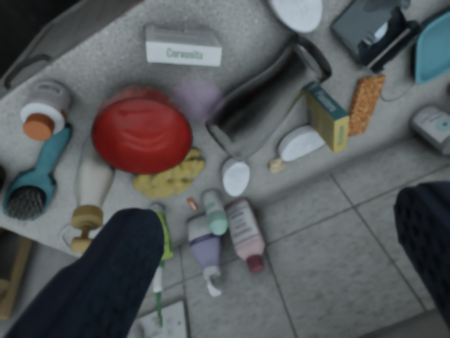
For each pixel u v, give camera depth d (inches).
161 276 20.98
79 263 2.20
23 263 33.06
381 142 21.85
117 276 2.25
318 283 18.50
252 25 12.85
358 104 17.41
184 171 17.36
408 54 16.16
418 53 15.24
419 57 15.46
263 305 19.22
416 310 15.35
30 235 20.11
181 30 11.88
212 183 20.63
